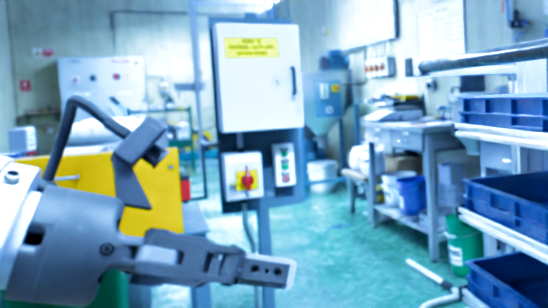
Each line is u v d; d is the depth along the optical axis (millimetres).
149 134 396
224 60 1789
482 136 1059
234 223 4806
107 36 9594
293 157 2002
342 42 6748
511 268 1252
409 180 4206
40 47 9144
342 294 3008
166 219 1585
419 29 4758
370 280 3212
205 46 10352
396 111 4208
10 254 330
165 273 340
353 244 3987
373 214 4431
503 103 1014
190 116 8351
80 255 343
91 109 388
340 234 4283
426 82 4736
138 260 346
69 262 340
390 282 3165
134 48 9796
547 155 1308
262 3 10822
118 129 391
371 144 4404
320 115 5767
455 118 3195
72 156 1472
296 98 1905
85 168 1487
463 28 4075
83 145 4403
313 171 5987
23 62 9042
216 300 2996
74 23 9359
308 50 8247
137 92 9564
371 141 4295
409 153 4719
